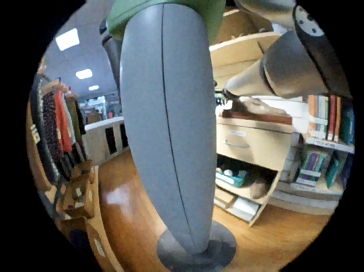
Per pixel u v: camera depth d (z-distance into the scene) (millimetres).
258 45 332
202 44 99
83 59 1250
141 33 72
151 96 91
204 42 102
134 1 54
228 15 298
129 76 90
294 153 449
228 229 478
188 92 99
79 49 790
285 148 287
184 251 299
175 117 99
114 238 327
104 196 777
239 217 535
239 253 264
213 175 152
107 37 152
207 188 143
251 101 414
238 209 532
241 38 319
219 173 660
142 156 112
